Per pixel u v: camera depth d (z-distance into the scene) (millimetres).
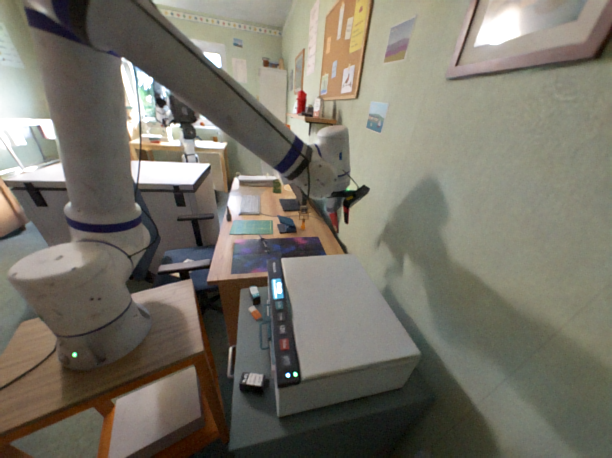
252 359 636
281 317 568
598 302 313
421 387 610
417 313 683
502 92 422
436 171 586
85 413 1032
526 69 383
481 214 472
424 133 621
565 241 344
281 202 1599
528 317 397
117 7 313
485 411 483
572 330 341
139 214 634
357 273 754
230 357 714
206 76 381
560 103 343
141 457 796
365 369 487
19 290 426
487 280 466
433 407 635
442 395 600
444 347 586
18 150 2586
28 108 2723
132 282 1772
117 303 547
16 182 1254
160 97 2488
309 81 1858
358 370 484
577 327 335
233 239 1133
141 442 784
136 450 765
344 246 1252
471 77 480
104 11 310
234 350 1125
